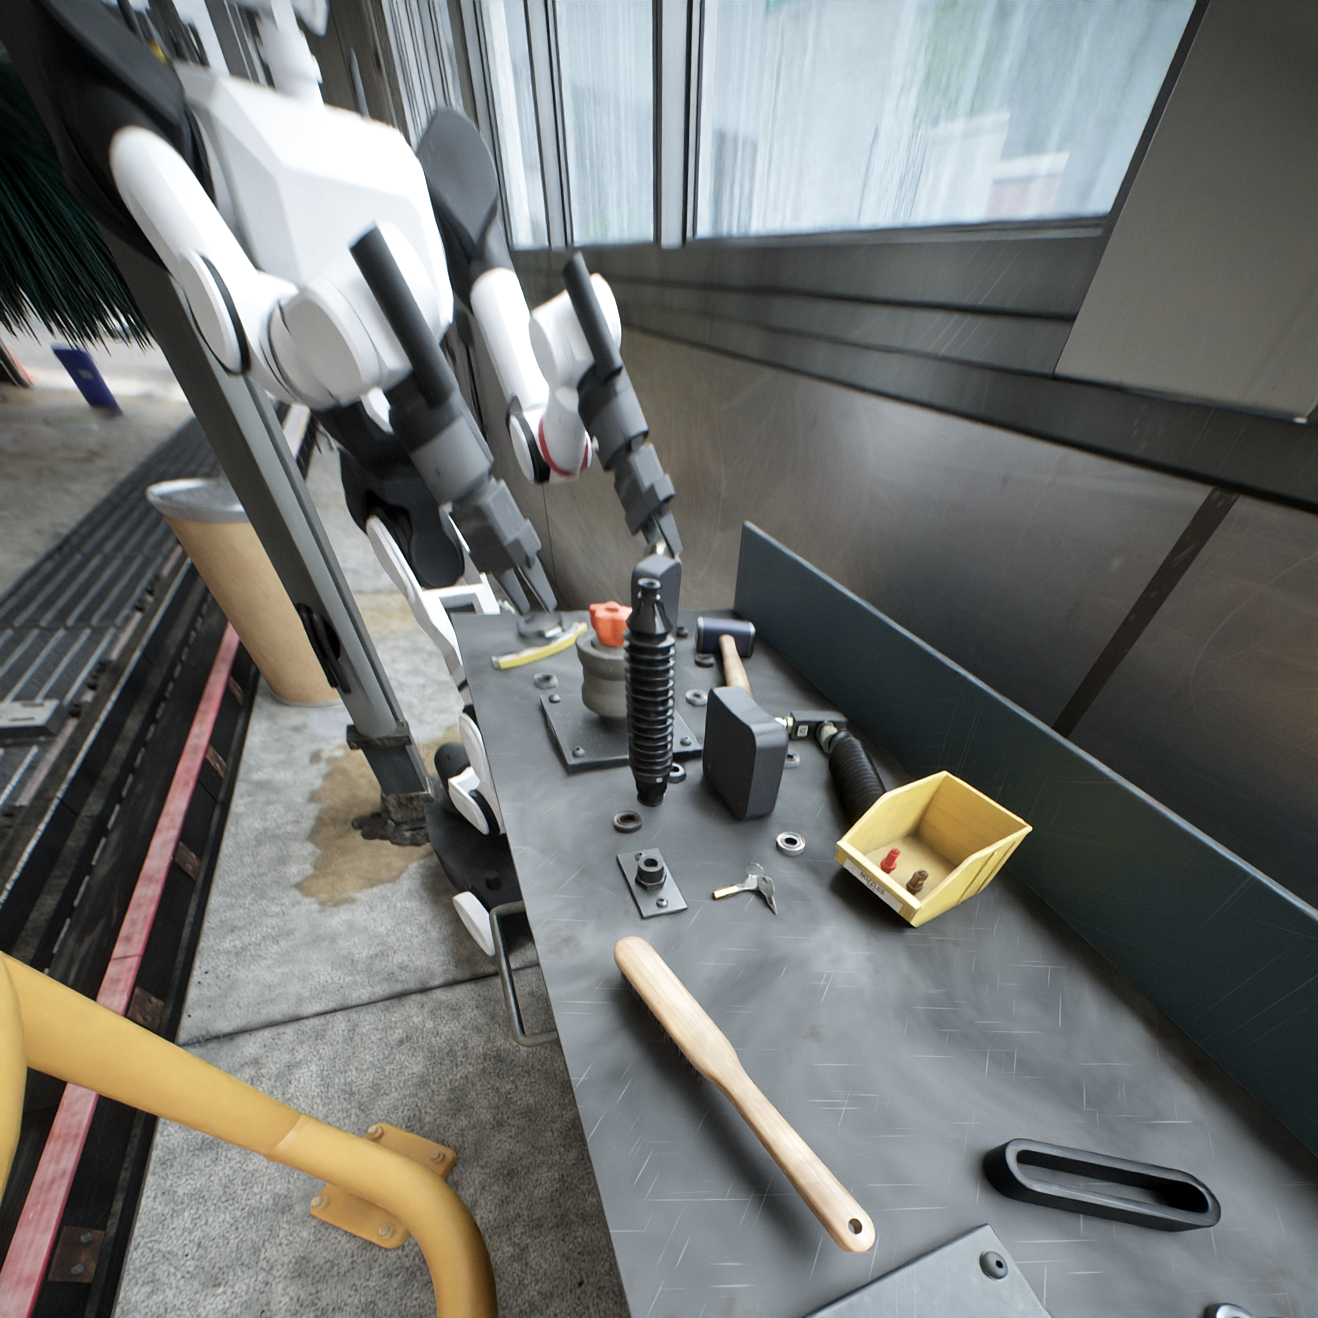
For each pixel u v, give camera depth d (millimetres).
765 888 448
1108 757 529
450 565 969
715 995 380
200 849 1557
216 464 4308
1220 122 353
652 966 345
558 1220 1084
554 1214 1090
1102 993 425
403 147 632
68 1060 482
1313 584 373
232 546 1737
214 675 2016
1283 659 397
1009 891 495
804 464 832
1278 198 339
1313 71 315
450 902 1598
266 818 1738
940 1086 354
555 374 652
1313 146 322
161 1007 1233
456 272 764
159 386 6047
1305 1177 342
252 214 594
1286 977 341
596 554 2096
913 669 563
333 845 1694
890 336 625
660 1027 358
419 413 495
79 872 1500
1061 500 508
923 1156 321
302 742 2027
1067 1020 403
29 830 1457
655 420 1285
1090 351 450
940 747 557
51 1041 463
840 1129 326
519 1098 1237
